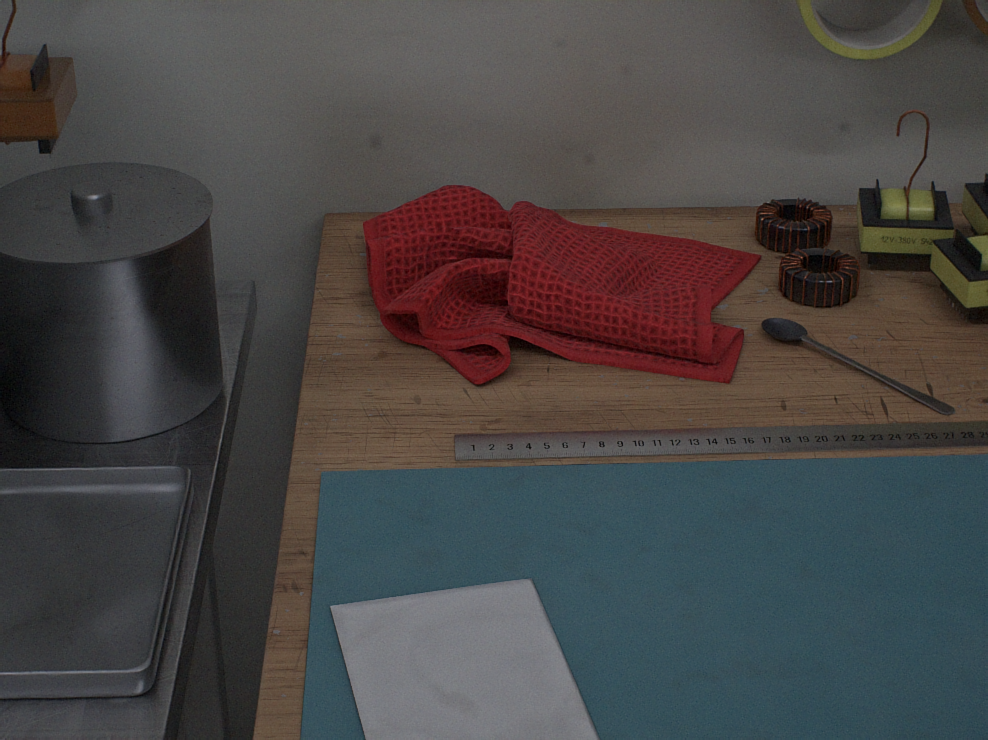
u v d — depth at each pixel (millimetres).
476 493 1051
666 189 1364
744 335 1202
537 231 1224
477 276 1197
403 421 1119
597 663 924
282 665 928
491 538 1014
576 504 1040
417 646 935
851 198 1369
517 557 999
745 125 1342
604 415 1122
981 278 1186
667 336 1159
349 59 1315
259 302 1402
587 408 1129
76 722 972
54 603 1052
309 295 1400
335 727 886
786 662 923
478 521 1027
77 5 1295
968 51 1318
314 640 942
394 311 1180
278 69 1318
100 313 1154
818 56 1319
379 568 992
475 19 1303
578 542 1010
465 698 901
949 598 965
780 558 996
